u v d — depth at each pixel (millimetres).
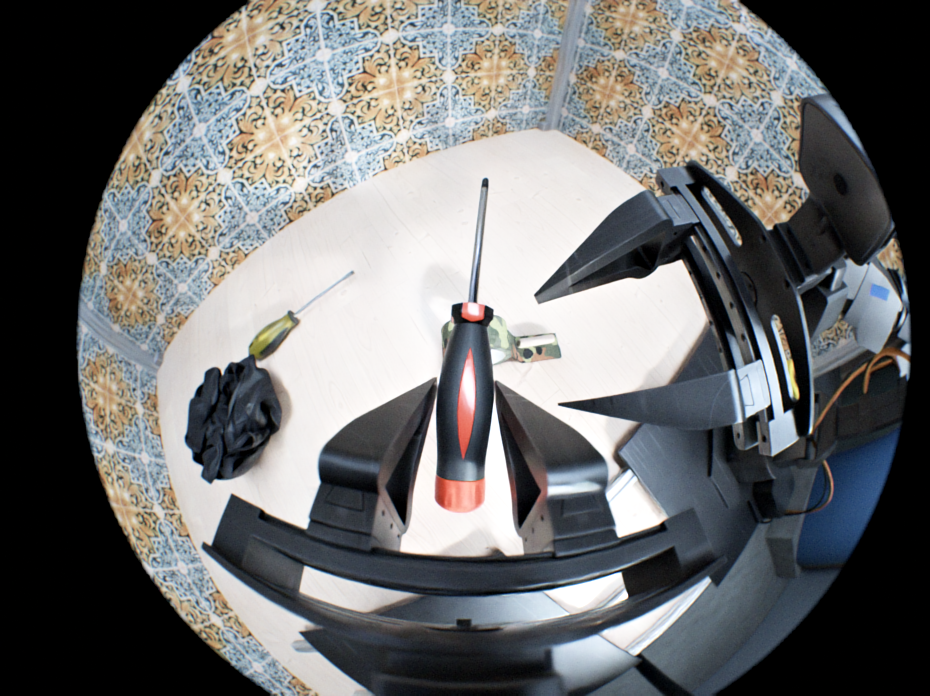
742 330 74
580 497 62
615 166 549
